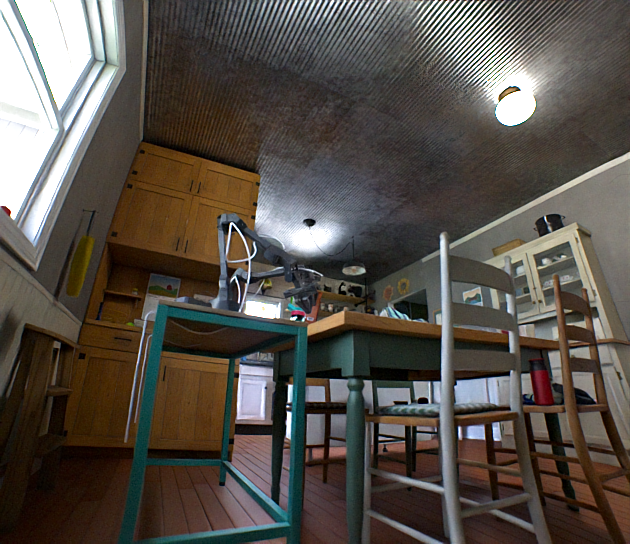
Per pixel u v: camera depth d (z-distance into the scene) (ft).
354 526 2.586
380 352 3.366
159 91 7.258
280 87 7.250
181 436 6.675
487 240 12.523
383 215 12.405
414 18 5.539
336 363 3.469
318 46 6.237
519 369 2.942
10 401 3.434
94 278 7.040
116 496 4.054
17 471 3.217
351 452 2.847
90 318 7.022
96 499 3.895
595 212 8.821
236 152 9.410
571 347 7.691
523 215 11.149
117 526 3.211
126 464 5.755
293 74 6.891
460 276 2.848
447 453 2.313
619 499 4.542
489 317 2.868
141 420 2.407
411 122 8.057
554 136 7.973
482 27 5.582
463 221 12.524
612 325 7.391
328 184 10.774
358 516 2.614
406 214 12.255
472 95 7.065
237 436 11.523
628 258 7.881
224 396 7.437
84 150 4.375
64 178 3.956
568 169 9.123
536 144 8.323
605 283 8.176
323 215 12.607
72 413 5.855
